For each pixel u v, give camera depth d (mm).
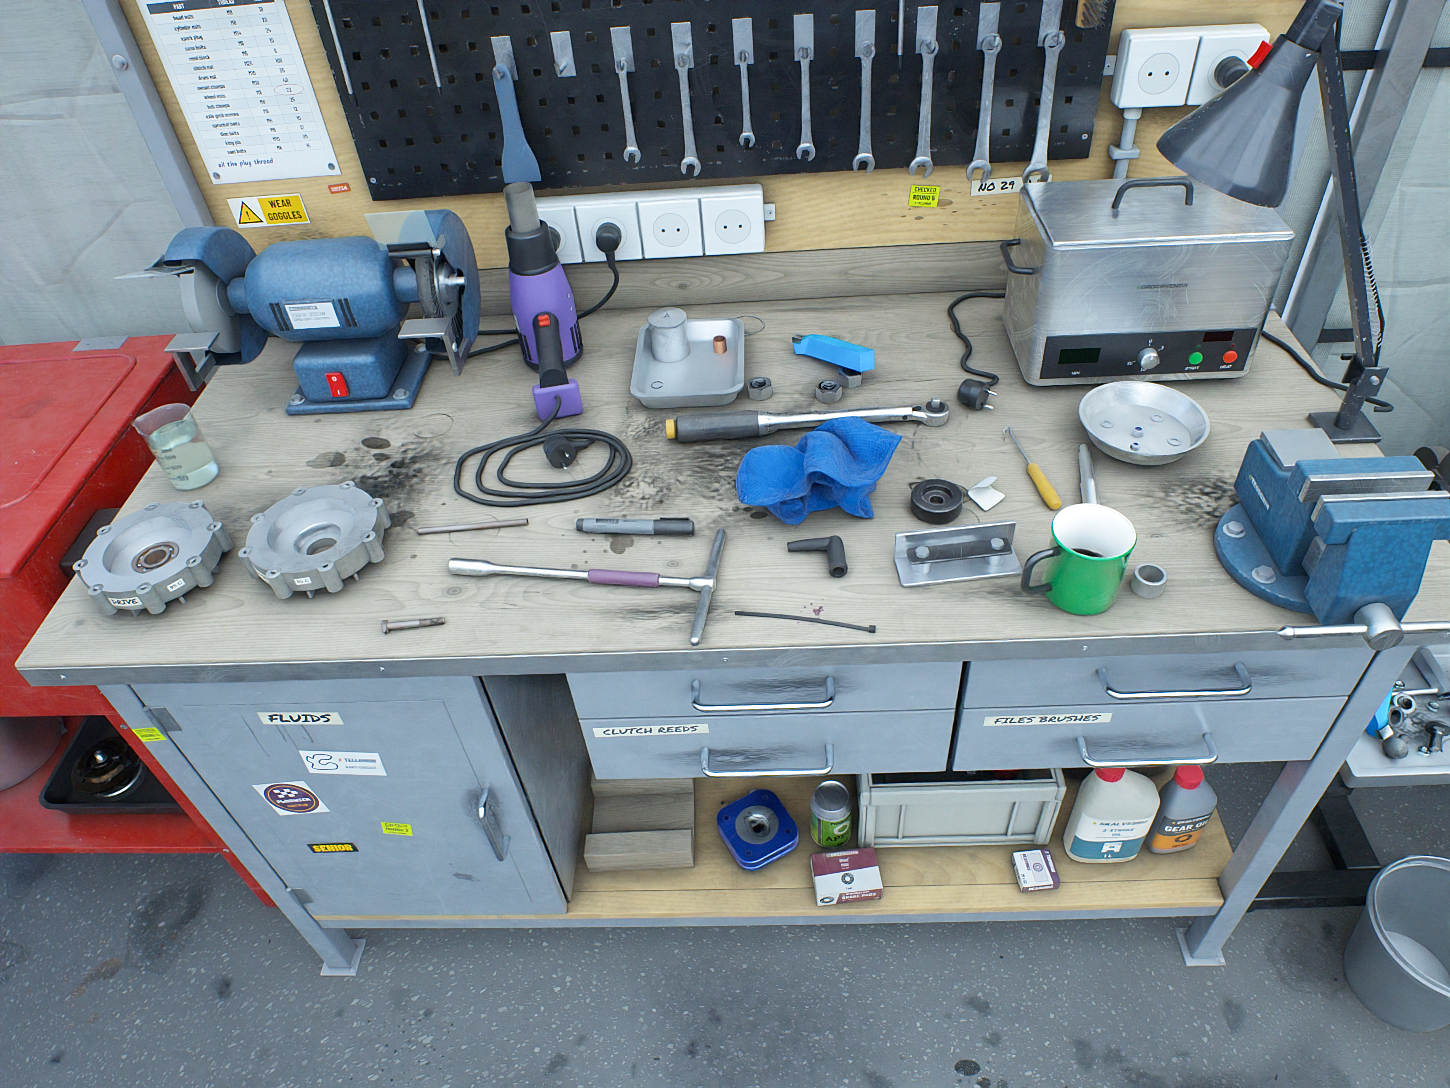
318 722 1161
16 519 1202
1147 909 1469
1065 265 1137
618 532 1117
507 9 1187
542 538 1127
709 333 1403
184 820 1654
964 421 1232
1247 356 1214
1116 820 1413
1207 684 1084
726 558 1082
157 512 1140
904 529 1096
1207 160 903
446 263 1271
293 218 1398
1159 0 1179
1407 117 1334
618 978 1626
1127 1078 1457
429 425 1308
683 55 1190
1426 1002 1376
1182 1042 1487
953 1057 1499
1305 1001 1516
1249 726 1137
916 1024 1539
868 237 1405
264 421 1344
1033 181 1341
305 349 1312
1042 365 1231
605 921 1526
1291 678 1074
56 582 1217
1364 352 1083
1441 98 1313
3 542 1171
